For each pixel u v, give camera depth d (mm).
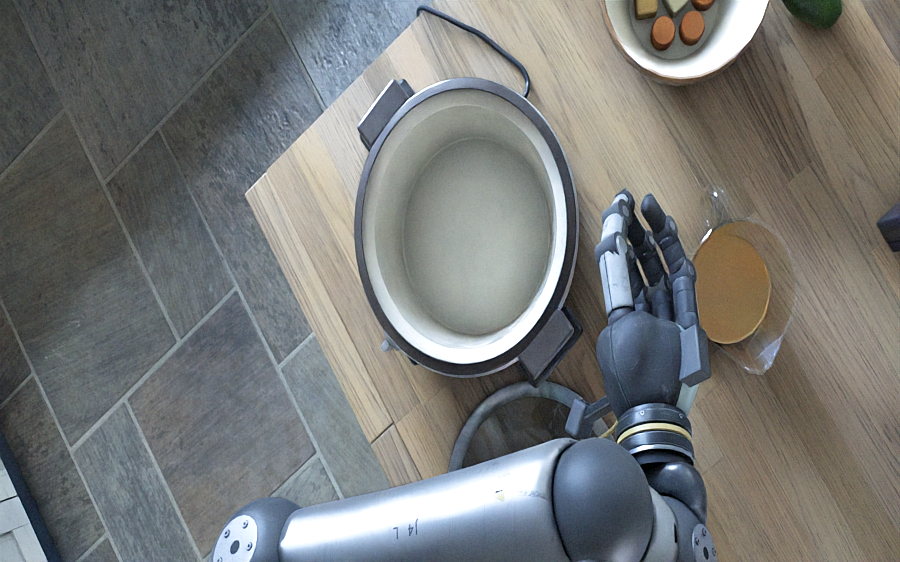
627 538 475
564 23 976
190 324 2042
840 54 919
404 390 1008
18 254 2133
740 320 873
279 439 1995
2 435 2127
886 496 905
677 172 951
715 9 938
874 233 911
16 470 2111
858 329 913
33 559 1933
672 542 509
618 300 604
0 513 1910
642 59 887
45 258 2119
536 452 514
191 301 2042
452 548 512
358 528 548
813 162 923
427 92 840
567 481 489
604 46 968
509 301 937
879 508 907
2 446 2107
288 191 1039
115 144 2085
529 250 934
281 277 1999
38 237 2123
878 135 911
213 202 2034
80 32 2107
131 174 2076
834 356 917
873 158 912
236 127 2025
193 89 2051
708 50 912
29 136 2131
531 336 818
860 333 912
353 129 1024
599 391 964
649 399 573
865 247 912
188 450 2039
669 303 649
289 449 1990
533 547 489
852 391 913
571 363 971
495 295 940
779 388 927
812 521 919
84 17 2105
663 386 573
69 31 2113
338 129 1027
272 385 2000
